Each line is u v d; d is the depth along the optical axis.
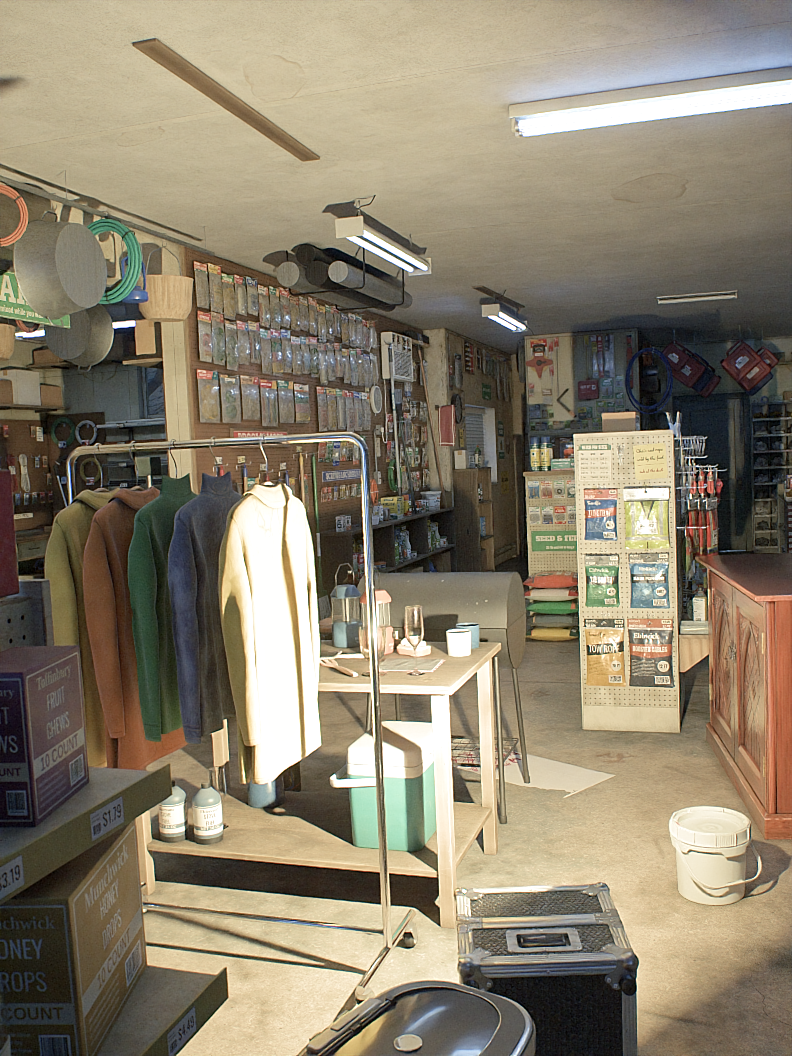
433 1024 1.482
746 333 12.471
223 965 2.941
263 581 2.770
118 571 2.767
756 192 5.348
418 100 3.749
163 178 4.618
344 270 6.020
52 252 4.137
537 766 4.689
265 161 4.436
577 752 4.880
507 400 13.828
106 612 2.729
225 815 3.705
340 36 3.135
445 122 4.017
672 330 11.831
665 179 5.023
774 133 4.311
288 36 3.116
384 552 8.891
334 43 3.187
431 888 3.417
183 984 1.227
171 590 2.652
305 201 5.169
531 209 5.557
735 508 13.342
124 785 1.198
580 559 5.207
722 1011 2.572
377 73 3.461
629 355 11.388
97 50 3.140
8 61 3.180
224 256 6.458
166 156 4.287
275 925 3.189
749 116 4.071
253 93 3.595
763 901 3.187
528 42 3.244
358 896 3.379
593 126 3.832
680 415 5.426
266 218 5.494
